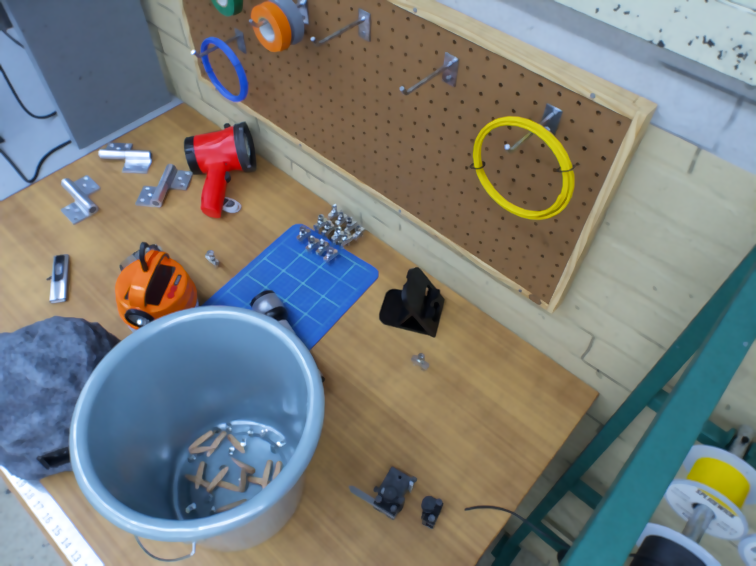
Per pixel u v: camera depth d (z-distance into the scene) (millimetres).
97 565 817
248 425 946
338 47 886
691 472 760
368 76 880
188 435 910
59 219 1200
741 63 519
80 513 859
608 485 1171
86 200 1203
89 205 1195
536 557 1676
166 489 868
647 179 694
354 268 1143
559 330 980
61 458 854
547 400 990
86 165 1298
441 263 1100
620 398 978
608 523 339
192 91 1380
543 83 679
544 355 1043
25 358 757
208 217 1216
